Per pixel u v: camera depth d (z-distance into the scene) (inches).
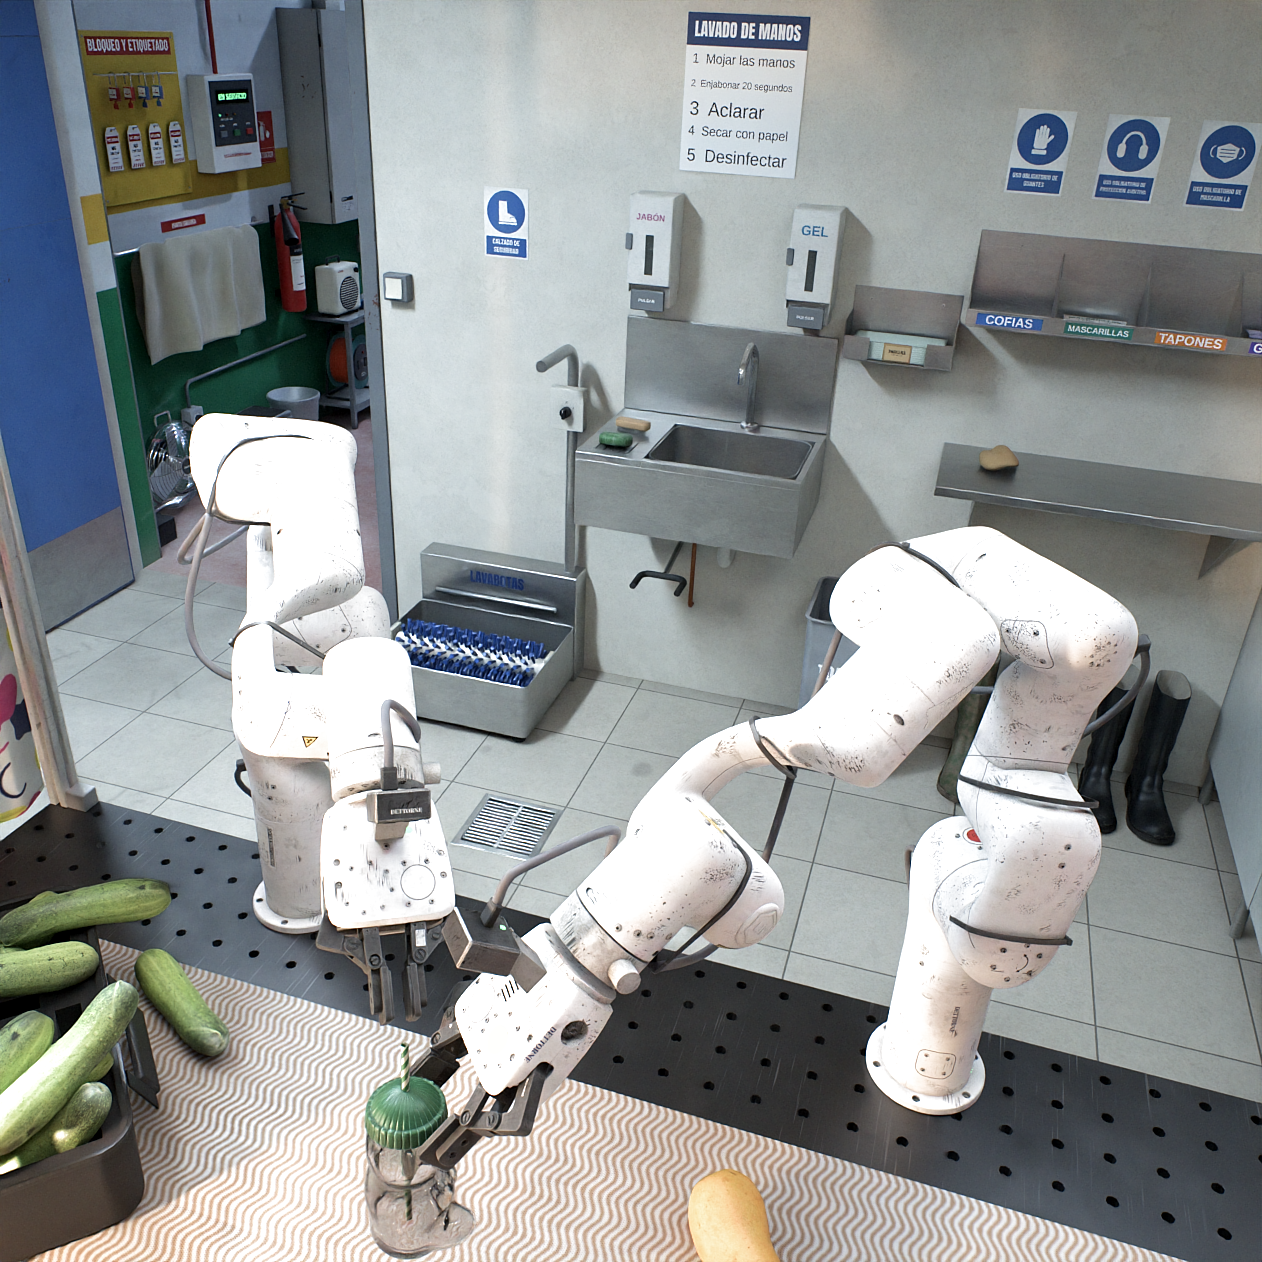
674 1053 48.80
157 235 175.58
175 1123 44.62
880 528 125.19
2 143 126.62
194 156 180.44
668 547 133.96
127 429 156.99
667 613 137.90
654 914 31.60
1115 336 103.51
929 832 44.26
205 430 44.98
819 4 104.86
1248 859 104.11
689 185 115.34
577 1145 44.53
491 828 115.56
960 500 121.18
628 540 135.13
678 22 109.06
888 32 104.19
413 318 130.87
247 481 42.64
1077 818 37.64
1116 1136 45.97
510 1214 41.81
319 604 42.89
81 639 146.03
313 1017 49.66
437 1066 34.00
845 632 37.25
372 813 33.56
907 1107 46.73
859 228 112.32
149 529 165.04
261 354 206.87
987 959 39.68
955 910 40.80
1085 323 103.81
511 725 127.46
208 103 176.44
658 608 137.97
